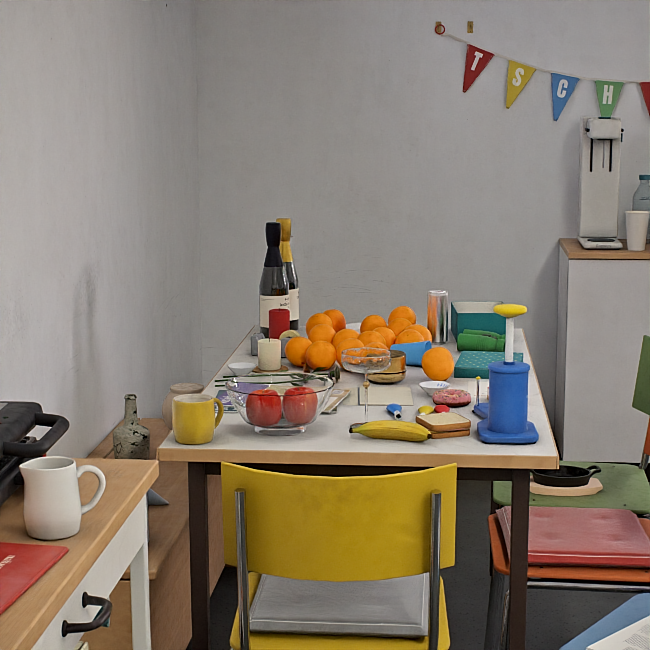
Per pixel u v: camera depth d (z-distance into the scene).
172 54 4.835
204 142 5.344
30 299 3.229
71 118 3.557
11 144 3.071
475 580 4.074
